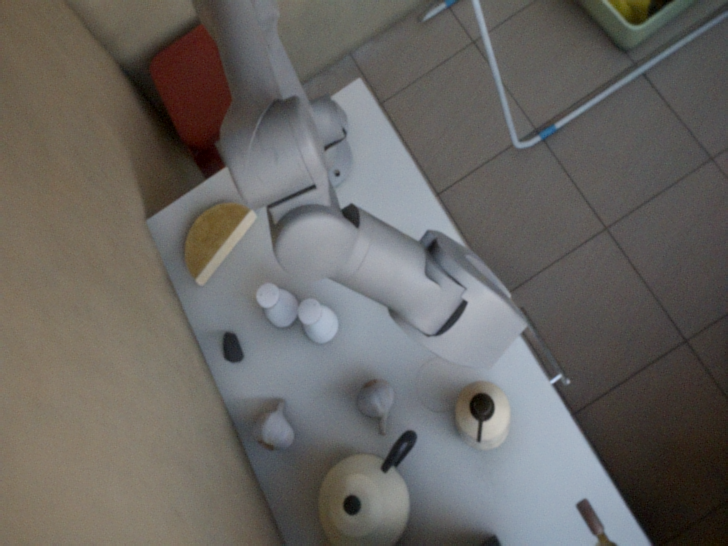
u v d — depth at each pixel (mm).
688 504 1624
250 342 1061
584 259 1830
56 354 618
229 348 1044
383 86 2097
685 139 1862
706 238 1780
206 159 1621
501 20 2075
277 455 1005
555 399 947
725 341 1704
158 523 636
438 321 646
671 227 1806
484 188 1941
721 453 1639
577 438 928
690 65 1916
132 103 1603
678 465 1651
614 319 1772
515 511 919
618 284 1794
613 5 1948
